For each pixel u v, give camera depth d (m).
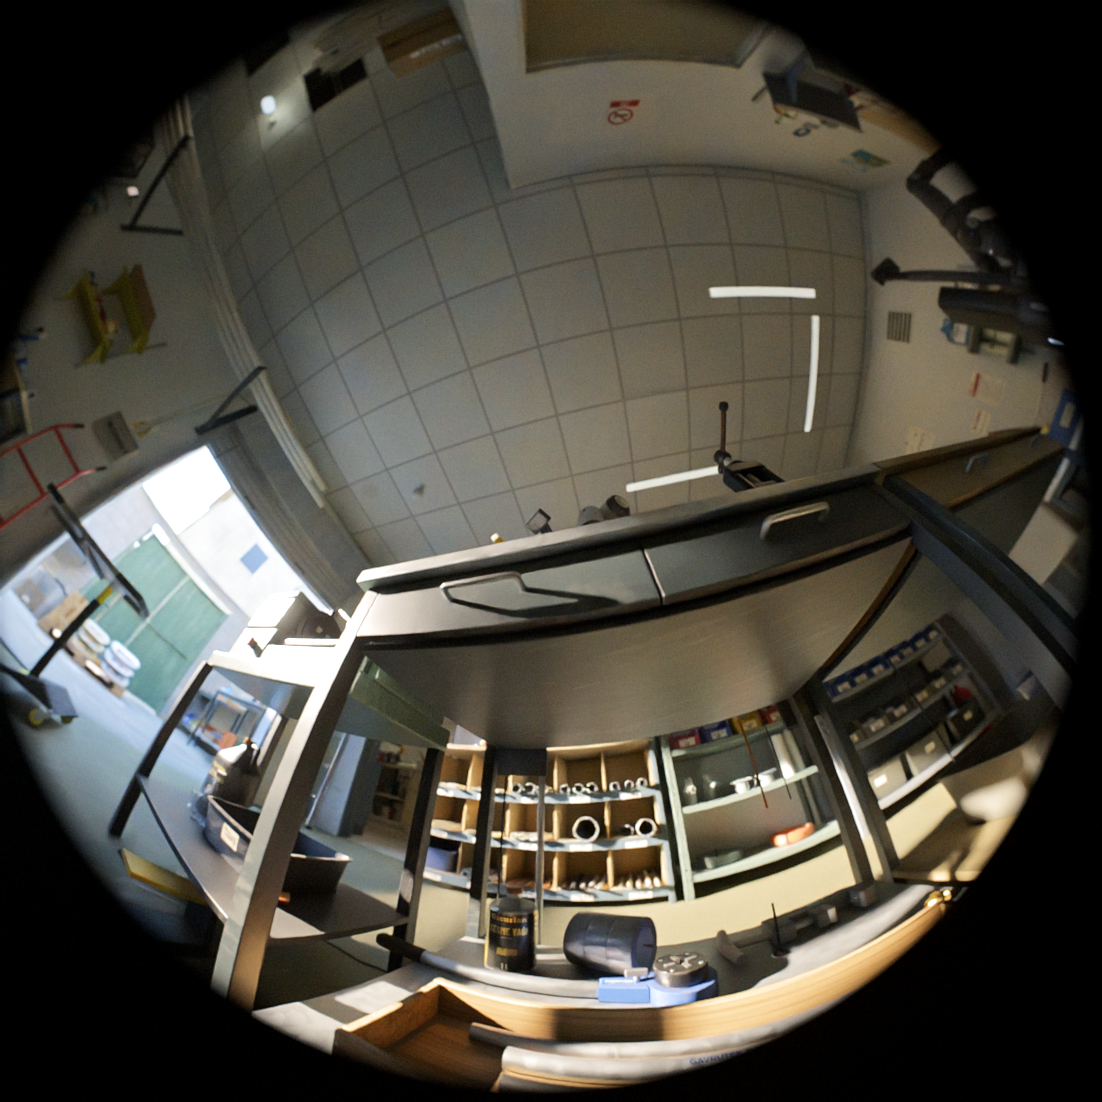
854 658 0.448
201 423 1.378
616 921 0.229
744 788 0.922
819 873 0.351
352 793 1.577
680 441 2.360
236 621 3.308
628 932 0.197
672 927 0.390
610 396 2.173
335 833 1.252
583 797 1.128
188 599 2.557
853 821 0.223
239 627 3.335
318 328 1.766
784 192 0.899
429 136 0.893
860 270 1.071
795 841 0.592
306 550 2.381
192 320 1.112
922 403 1.068
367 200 1.169
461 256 1.535
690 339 1.829
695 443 2.358
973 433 0.653
